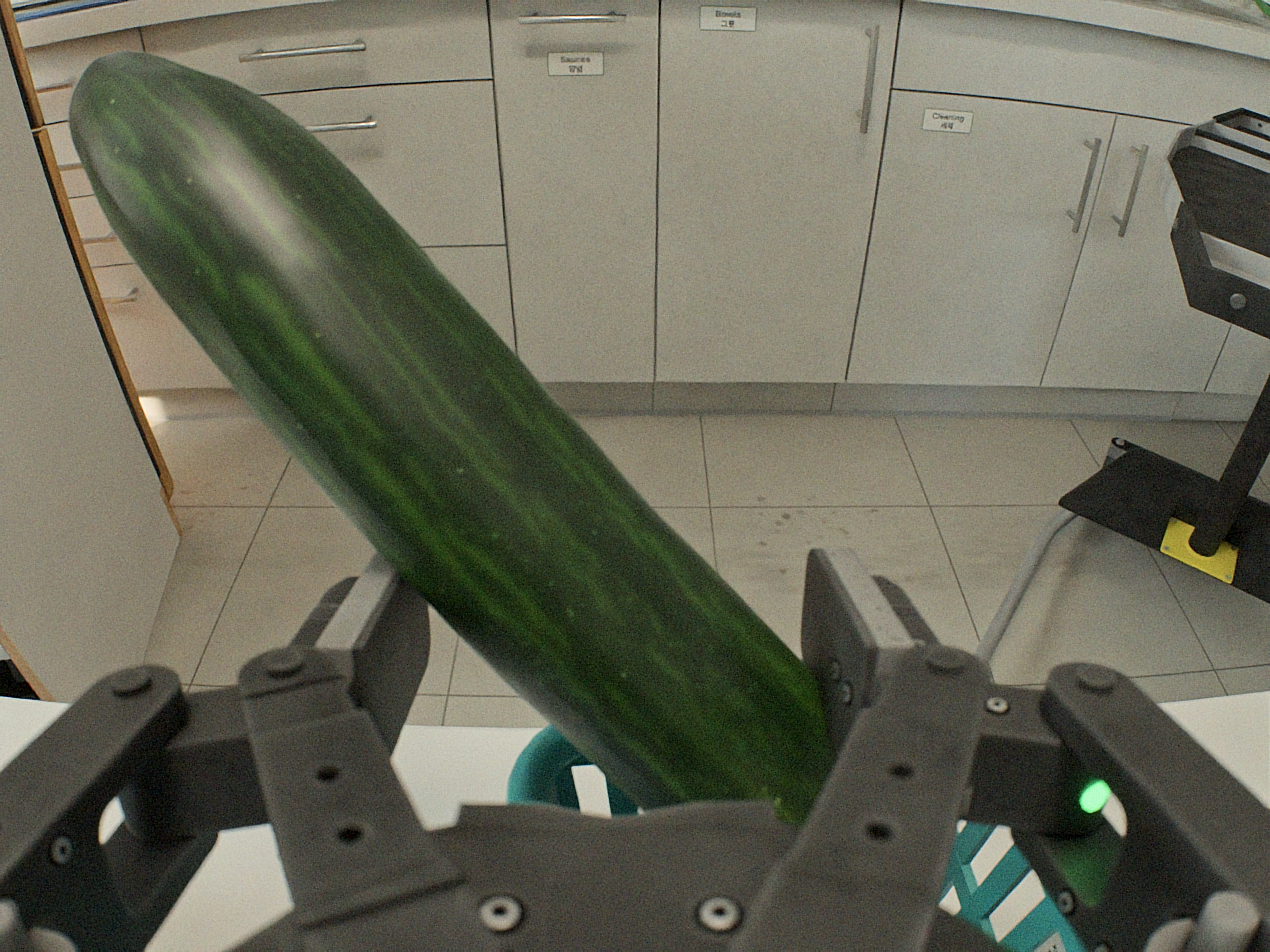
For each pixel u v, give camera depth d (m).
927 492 1.517
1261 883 0.061
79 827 0.073
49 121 1.208
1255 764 0.270
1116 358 1.524
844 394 1.665
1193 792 0.074
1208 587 1.319
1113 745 0.083
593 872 0.070
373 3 1.129
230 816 0.096
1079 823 0.095
